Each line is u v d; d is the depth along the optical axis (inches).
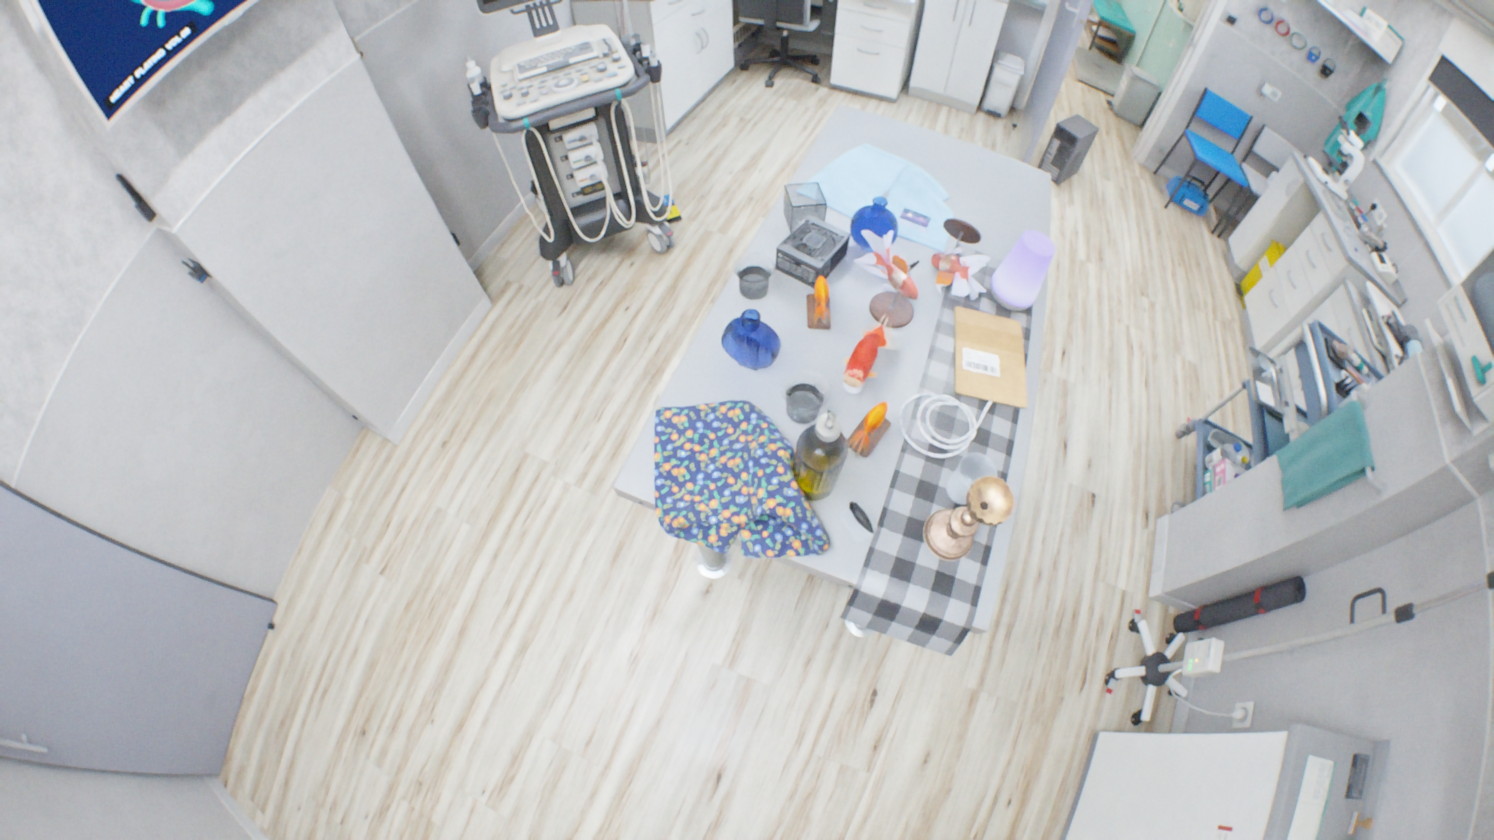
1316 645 33.82
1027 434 35.16
